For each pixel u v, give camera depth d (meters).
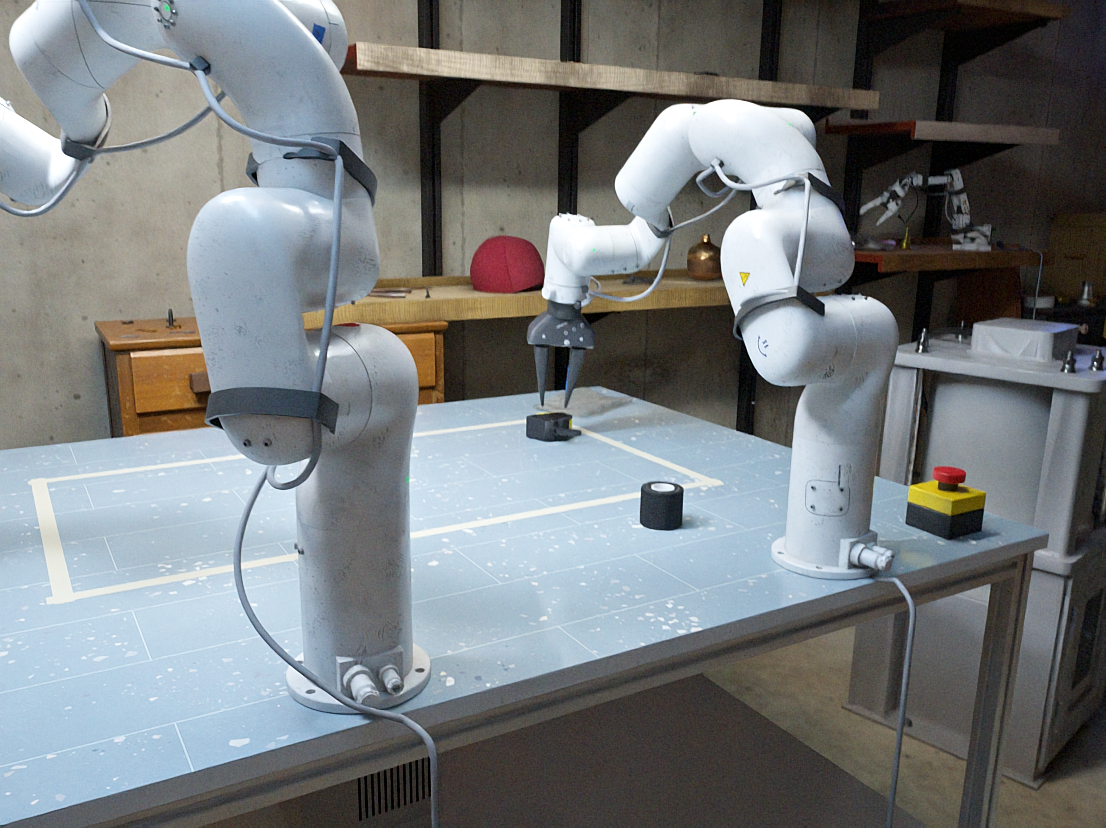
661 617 0.973
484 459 1.533
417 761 1.423
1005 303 3.333
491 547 1.156
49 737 0.745
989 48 3.117
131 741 0.741
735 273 1.041
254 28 0.682
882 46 2.983
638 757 1.614
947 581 1.174
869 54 3.030
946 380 1.990
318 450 0.685
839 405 1.049
